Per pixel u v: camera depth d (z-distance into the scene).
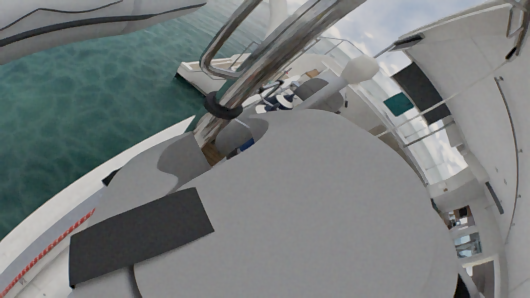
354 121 3.042
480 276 1.417
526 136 0.351
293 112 0.074
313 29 0.165
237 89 0.259
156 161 0.051
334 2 0.127
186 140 0.083
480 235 1.386
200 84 2.990
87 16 0.404
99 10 0.422
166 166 0.058
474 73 0.675
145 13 0.642
